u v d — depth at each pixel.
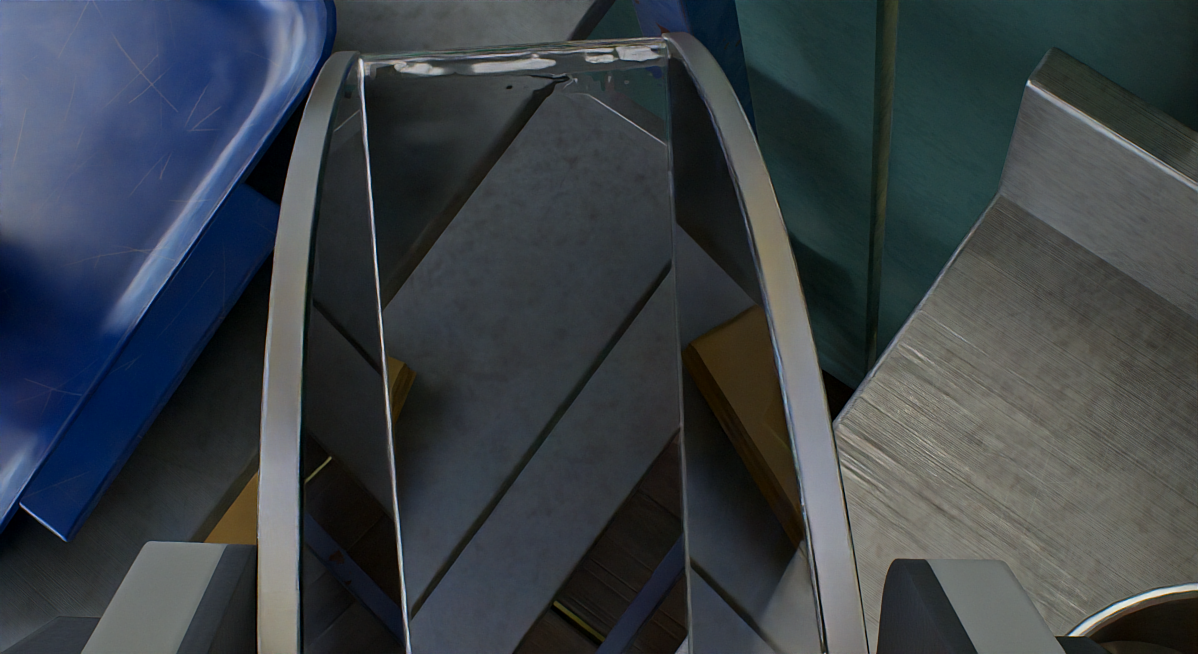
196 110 0.513
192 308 0.474
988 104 0.609
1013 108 0.596
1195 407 0.464
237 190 0.481
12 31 0.532
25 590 0.485
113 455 0.466
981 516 0.466
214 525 0.490
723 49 0.553
